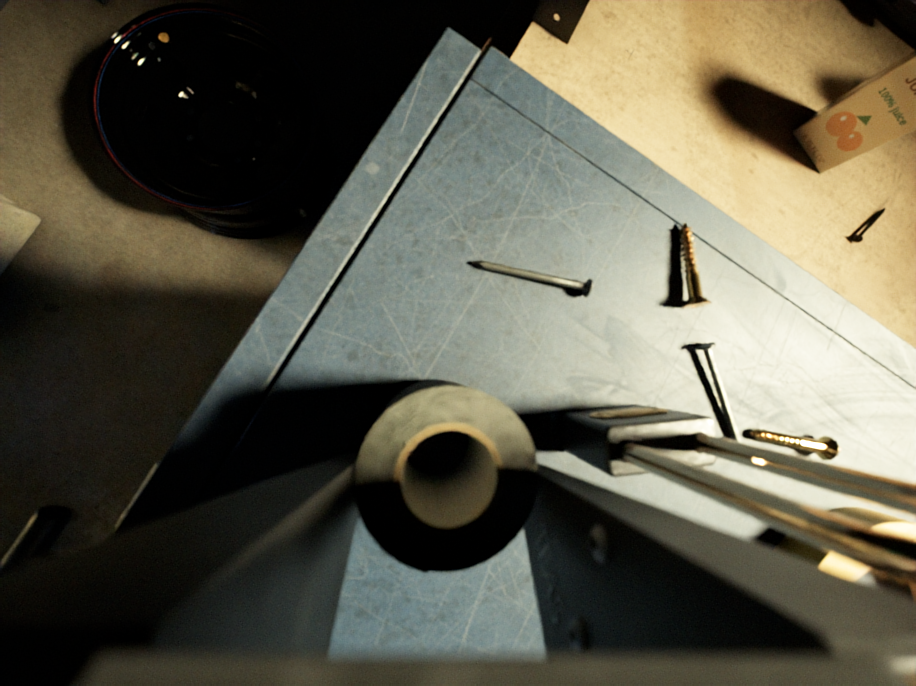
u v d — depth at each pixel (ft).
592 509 0.234
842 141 1.043
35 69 3.102
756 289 0.563
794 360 0.568
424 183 0.494
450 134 0.501
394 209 0.487
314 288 0.476
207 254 3.248
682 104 1.074
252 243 3.305
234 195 2.826
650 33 1.066
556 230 0.519
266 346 0.465
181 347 3.194
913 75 0.868
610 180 0.533
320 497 0.218
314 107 2.840
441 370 0.489
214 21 2.794
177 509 0.445
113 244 3.144
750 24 1.117
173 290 3.200
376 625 0.467
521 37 1.117
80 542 3.039
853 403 0.581
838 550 0.190
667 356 0.538
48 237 3.076
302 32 3.427
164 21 2.716
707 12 1.096
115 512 3.082
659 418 0.414
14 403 3.003
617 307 0.529
